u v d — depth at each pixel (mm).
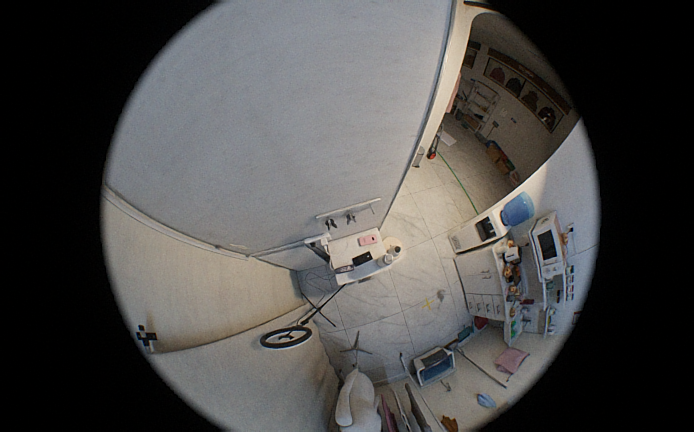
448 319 1355
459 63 719
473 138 2950
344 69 168
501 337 652
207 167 225
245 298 696
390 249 1372
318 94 204
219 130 174
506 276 763
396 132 344
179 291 240
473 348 884
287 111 215
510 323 545
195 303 302
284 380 432
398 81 203
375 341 1353
